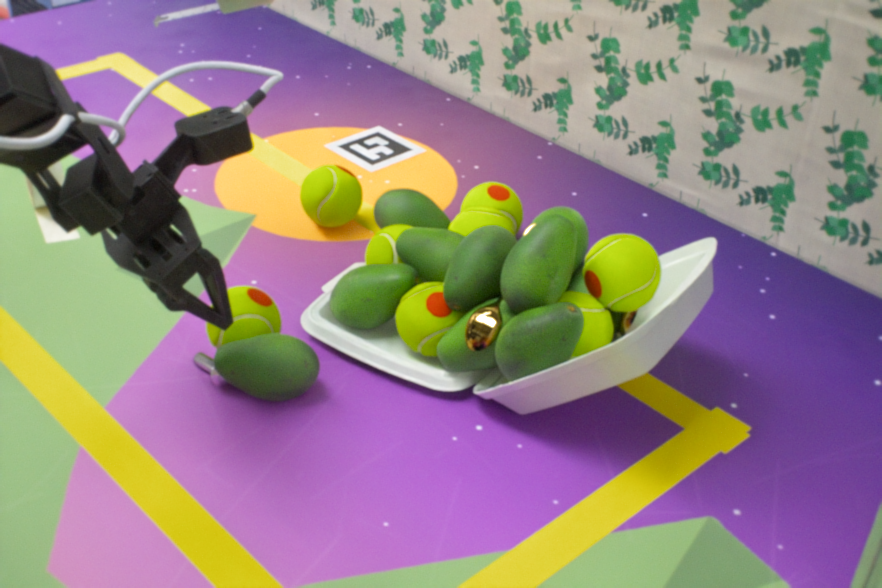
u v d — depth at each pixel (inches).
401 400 36.54
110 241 32.29
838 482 34.08
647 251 35.45
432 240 38.44
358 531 31.48
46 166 29.57
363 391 36.85
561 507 32.64
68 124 26.37
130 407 35.65
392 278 38.17
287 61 61.07
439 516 32.12
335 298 38.69
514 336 33.69
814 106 42.31
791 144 43.68
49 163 29.48
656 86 47.72
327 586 29.74
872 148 41.12
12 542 30.58
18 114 26.03
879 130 40.65
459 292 36.08
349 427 35.28
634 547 31.42
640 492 33.31
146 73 58.78
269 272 42.80
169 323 39.66
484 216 40.53
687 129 47.30
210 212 46.54
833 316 41.88
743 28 43.43
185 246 29.94
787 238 45.44
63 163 49.72
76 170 30.07
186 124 31.55
